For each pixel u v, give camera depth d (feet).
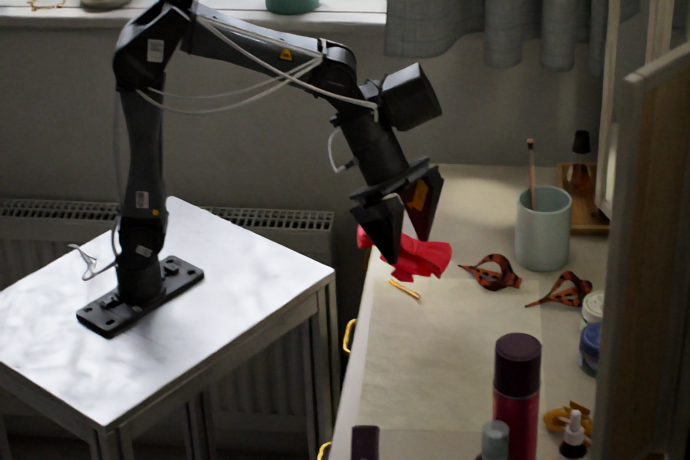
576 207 6.915
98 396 5.730
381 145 5.811
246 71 7.701
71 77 7.869
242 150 7.984
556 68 6.710
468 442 5.452
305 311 6.422
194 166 8.086
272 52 5.593
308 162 7.969
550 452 5.384
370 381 5.804
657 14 5.585
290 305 6.301
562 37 6.621
